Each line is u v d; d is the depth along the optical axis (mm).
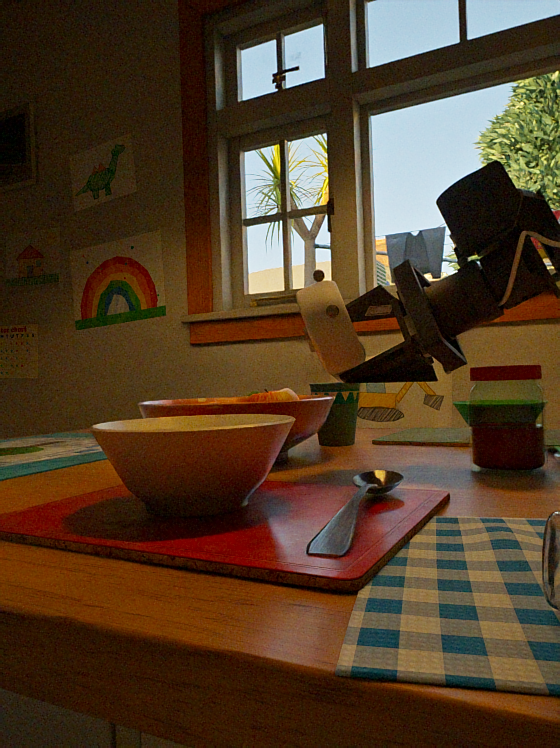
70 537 345
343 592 258
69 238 2119
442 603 240
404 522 351
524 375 530
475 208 513
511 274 501
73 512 414
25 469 671
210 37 1837
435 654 195
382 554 289
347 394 810
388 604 240
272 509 400
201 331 1844
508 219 506
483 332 1476
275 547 307
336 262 1653
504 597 244
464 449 740
